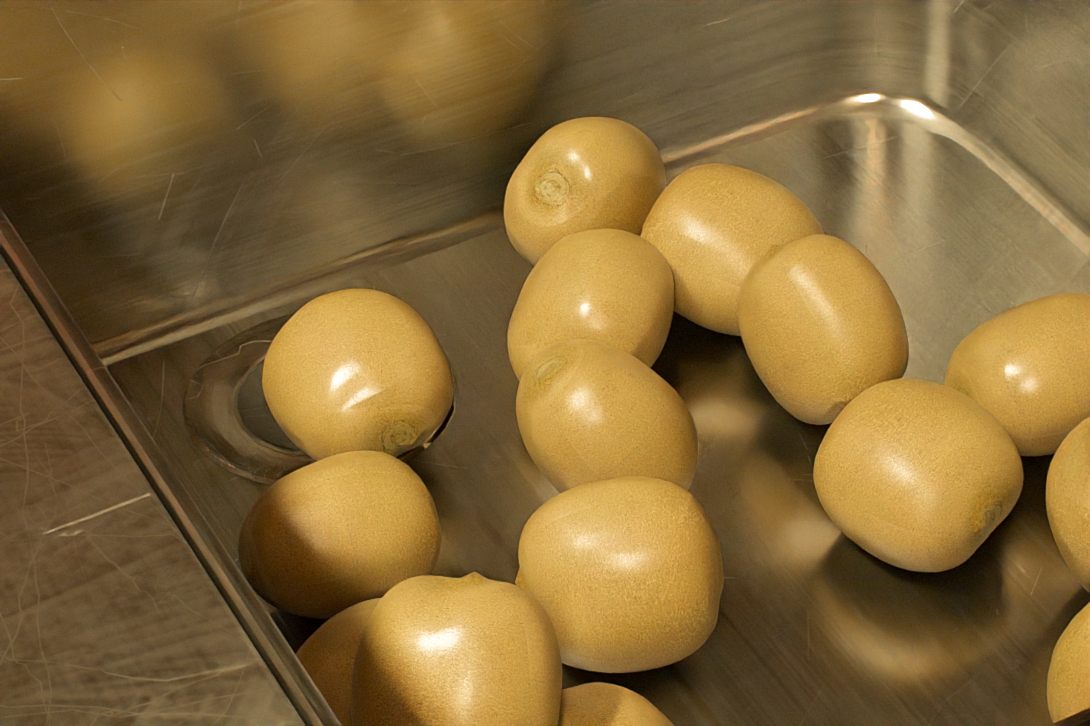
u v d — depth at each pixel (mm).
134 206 886
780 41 964
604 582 773
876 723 782
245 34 874
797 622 811
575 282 854
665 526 775
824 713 786
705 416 874
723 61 957
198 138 885
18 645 540
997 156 957
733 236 877
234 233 907
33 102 854
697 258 879
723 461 859
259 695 529
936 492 798
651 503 778
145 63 864
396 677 706
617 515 776
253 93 885
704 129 968
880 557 814
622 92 946
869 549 814
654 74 948
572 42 927
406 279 927
